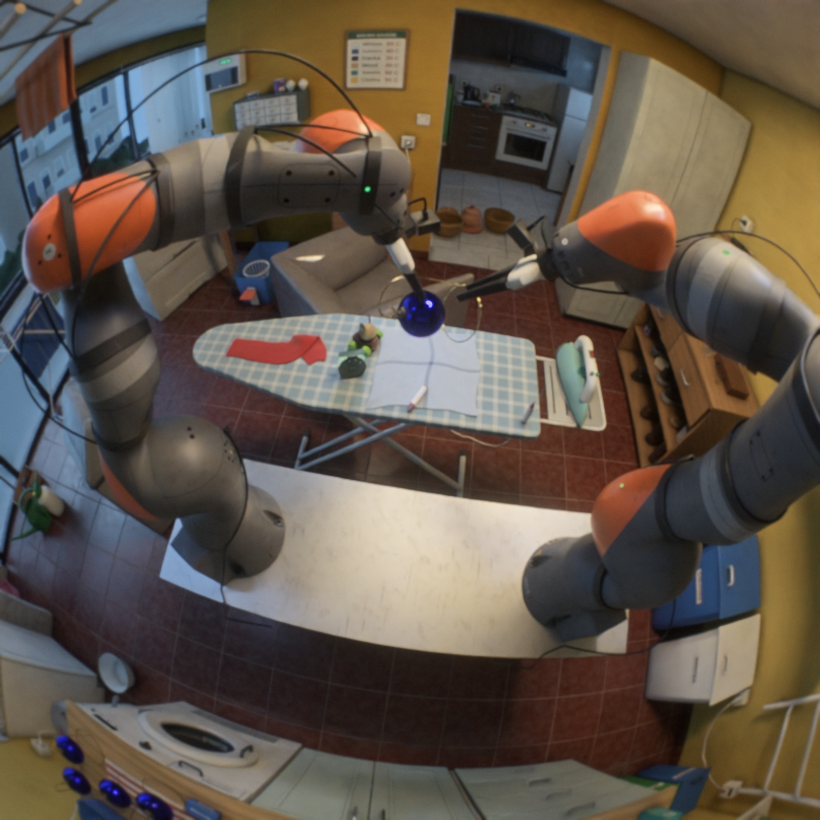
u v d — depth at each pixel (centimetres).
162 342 232.0
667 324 173.7
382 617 79.3
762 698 65.7
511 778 93.1
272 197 37.8
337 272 183.1
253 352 115.0
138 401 42.2
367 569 85.1
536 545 89.8
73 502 164.4
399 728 127.0
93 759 35.3
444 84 166.3
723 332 31.2
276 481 95.1
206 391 212.1
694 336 38.8
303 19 121.2
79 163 148.2
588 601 63.9
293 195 38.5
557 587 71.9
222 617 147.4
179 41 157.9
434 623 79.1
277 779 71.6
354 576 84.0
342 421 206.5
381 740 123.2
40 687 58.2
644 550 47.7
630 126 134.1
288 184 37.1
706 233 43.6
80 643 119.8
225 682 130.1
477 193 362.0
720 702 94.6
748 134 93.2
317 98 178.4
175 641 136.6
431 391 110.9
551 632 78.0
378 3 113.4
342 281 188.9
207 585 79.0
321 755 106.6
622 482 54.2
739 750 55.2
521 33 230.7
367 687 137.2
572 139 319.8
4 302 125.5
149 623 138.5
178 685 124.0
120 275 37.9
